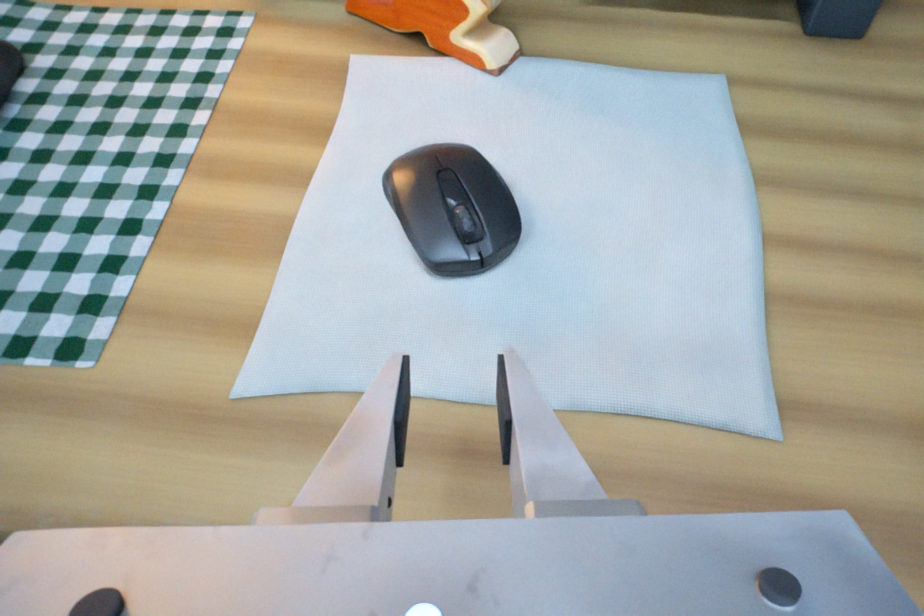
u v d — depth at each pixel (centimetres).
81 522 25.9
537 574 9.5
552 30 44.1
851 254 33.3
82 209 35.1
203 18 44.9
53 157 37.3
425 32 41.9
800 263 33.0
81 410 28.6
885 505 26.2
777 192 35.8
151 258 33.3
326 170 36.6
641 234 34.0
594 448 27.5
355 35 43.8
